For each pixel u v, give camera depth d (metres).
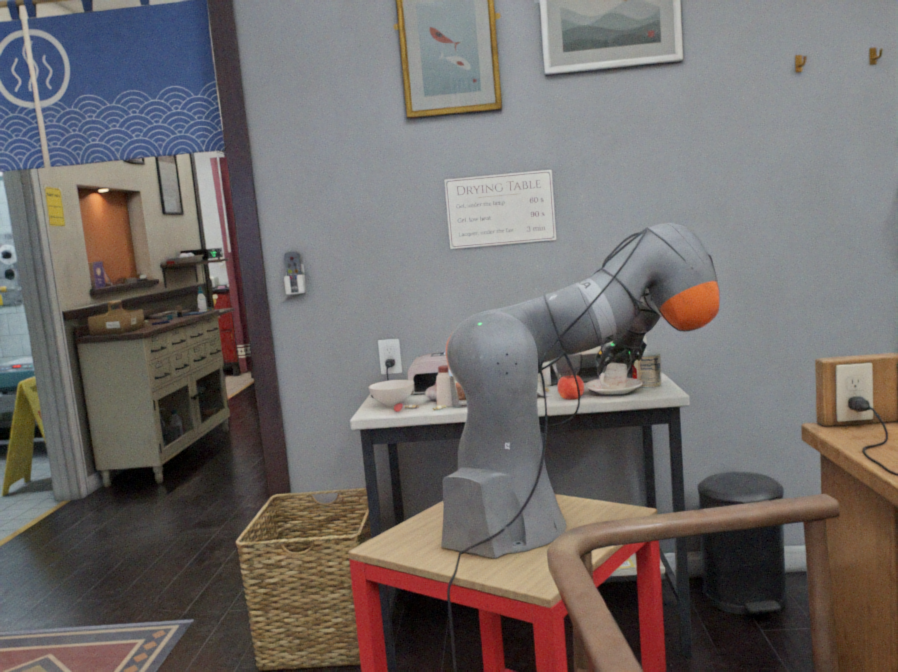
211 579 2.996
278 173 2.567
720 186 2.494
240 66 2.525
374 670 1.588
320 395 2.664
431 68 2.485
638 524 1.201
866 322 2.527
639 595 1.672
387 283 2.597
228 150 2.549
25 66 2.627
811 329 2.540
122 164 4.947
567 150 2.505
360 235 2.580
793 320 2.540
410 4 2.462
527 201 2.530
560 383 2.142
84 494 4.186
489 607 1.384
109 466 4.315
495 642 1.937
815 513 1.220
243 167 2.554
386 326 2.618
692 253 1.563
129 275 5.139
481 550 1.488
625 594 2.588
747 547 2.361
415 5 2.462
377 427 2.137
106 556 3.324
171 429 4.611
